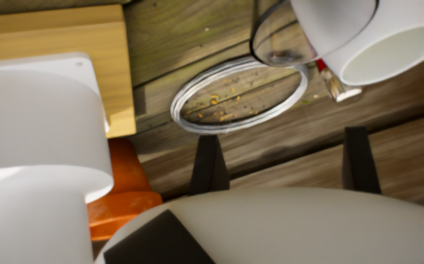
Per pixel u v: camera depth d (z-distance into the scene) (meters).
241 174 0.552
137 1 0.254
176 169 0.586
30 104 0.240
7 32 0.225
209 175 0.078
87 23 0.235
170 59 0.321
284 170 0.521
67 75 0.267
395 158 0.480
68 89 0.263
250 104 0.447
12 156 0.222
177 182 0.581
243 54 0.341
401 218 0.050
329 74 0.273
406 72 0.507
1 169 0.217
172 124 0.446
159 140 0.483
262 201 0.054
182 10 0.268
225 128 0.474
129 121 0.369
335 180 0.498
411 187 0.469
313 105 0.538
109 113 0.344
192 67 0.342
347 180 0.081
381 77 0.237
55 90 0.255
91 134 0.266
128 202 0.389
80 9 0.239
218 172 0.086
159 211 0.062
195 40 0.304
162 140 0.485
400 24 0.186
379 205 0.052
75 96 0.266
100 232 0.460
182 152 0.588
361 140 0.076
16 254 0.220
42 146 0.232
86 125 0.264
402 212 0.052
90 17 0.237
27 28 0.228
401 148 0.480
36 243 0.226
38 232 0.229
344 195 0.054
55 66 0.254
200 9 0.272
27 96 0.242
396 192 0.473
